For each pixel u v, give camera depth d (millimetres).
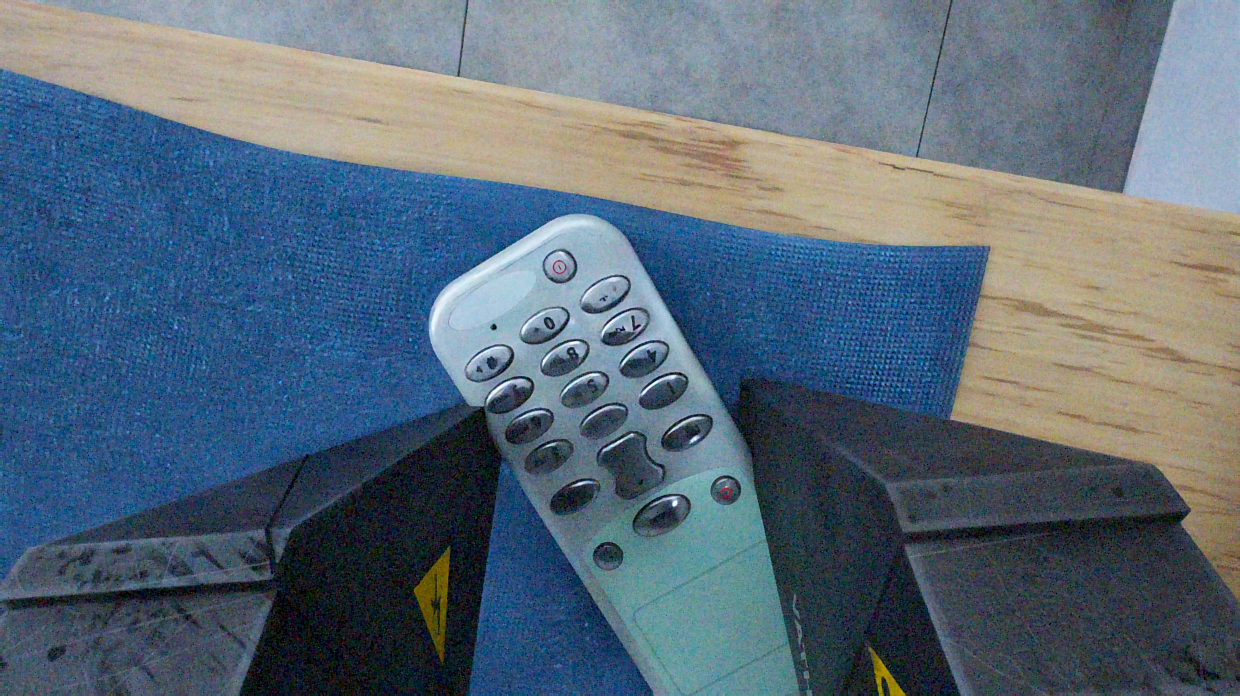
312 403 163
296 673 62
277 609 60
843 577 78
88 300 160
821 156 156
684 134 155
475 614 121
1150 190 772
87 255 158
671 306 160
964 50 854
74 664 56
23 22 152
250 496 76
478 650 172
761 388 133
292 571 62
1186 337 162
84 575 60
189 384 163
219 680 54
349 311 160
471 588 120
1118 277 160
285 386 163
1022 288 160
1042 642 52
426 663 94
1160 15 791
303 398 163
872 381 162
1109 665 51
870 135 870
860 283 159
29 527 168
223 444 165
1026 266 159
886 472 66
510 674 173
